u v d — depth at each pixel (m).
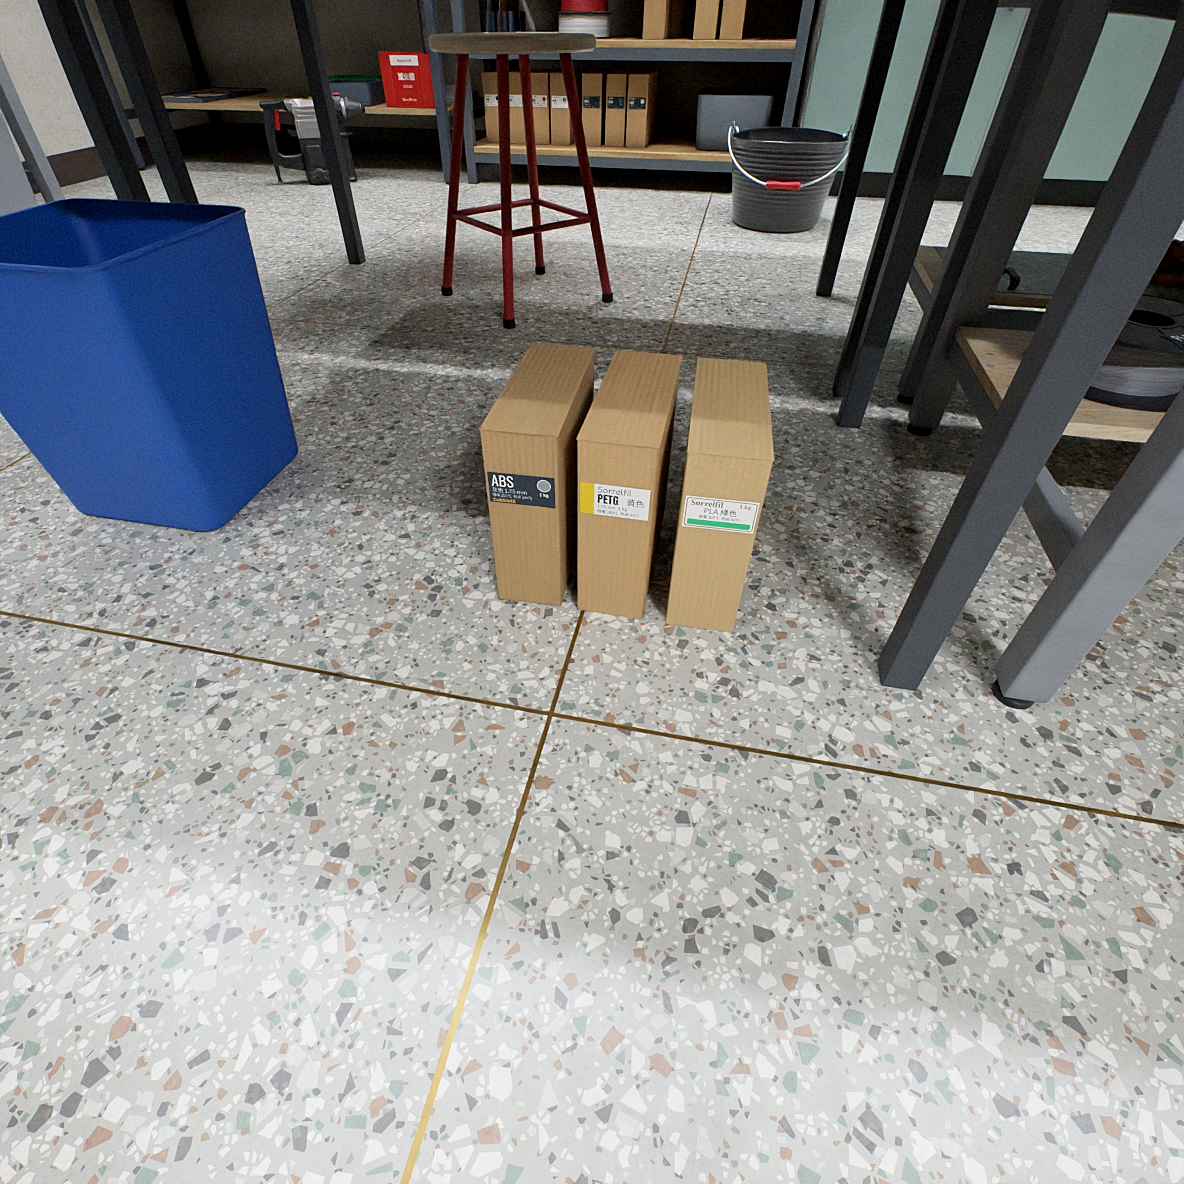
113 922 0.469
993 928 0.464
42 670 0.649
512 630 0.690
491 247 1.797
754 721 0.601
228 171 2.665
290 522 0.835
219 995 0.434
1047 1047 0.410
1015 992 0.433
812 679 0.638
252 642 0.677
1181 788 0.546
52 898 0.482
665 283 1.557
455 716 0.606
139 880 0.491
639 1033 0.417
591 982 0.439
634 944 0.457
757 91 2.364
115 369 0.654
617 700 0.620
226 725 0.599
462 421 1.037
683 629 0.690
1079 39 0.677
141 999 0.432
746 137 1.947
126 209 0.796
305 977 0.442
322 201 2.242
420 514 0.847
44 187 1.848
